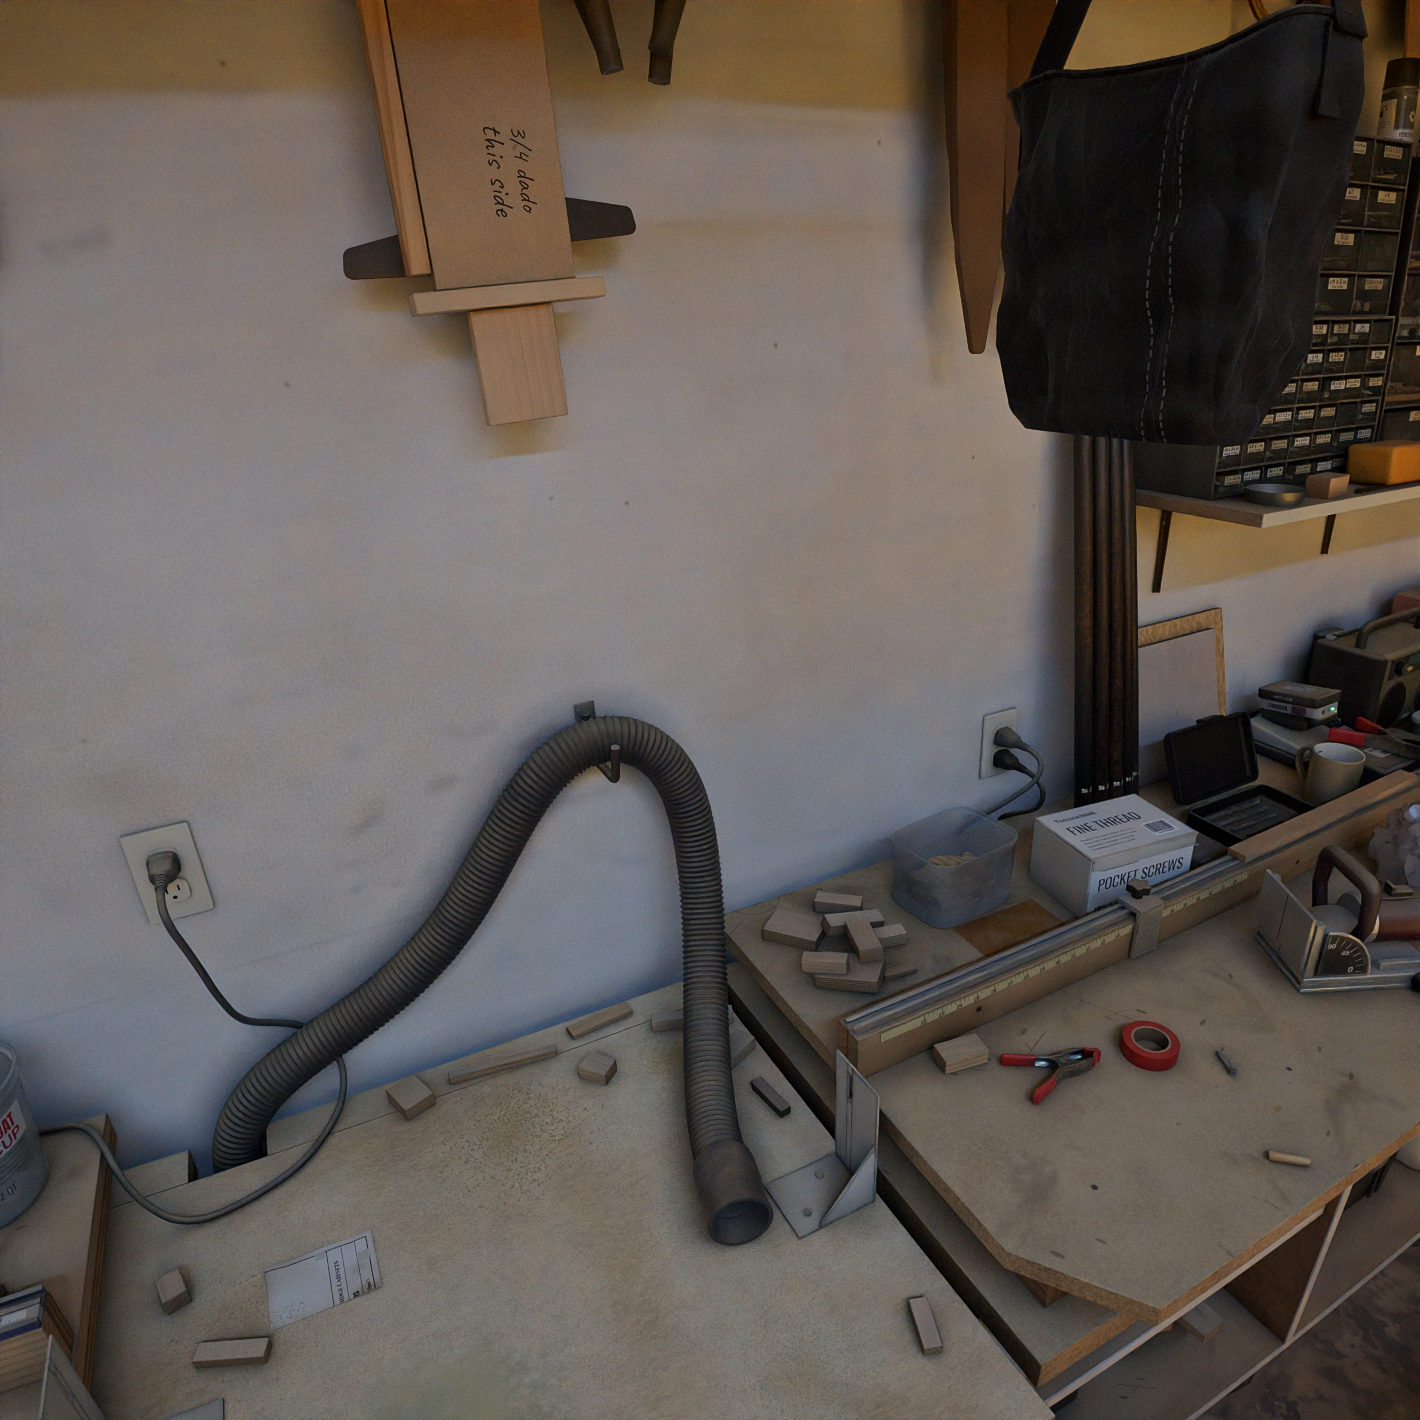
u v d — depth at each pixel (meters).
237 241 0.827
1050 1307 0.839
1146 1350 1.408
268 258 0.843
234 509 0.904
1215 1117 0.921
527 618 1.079
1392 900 1.076
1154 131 0.559
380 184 0.863
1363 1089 0.936
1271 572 1.683
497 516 1.023
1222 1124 0.912
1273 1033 1.023
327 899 1.085
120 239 0.787
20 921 0.939
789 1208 0.958
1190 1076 0.975
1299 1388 1.429
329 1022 1.085
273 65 0.791
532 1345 0.836
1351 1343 1.486
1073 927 1.123
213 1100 1.105
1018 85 1.058
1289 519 1.239
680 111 0.960
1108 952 1.140
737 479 1.137
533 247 0.873
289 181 0.829
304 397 0.898
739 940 1.253
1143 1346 1.415
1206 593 1.616
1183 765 1.474
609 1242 0.935
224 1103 1.113
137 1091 1.058
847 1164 1.000
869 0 1.004
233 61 0.777
